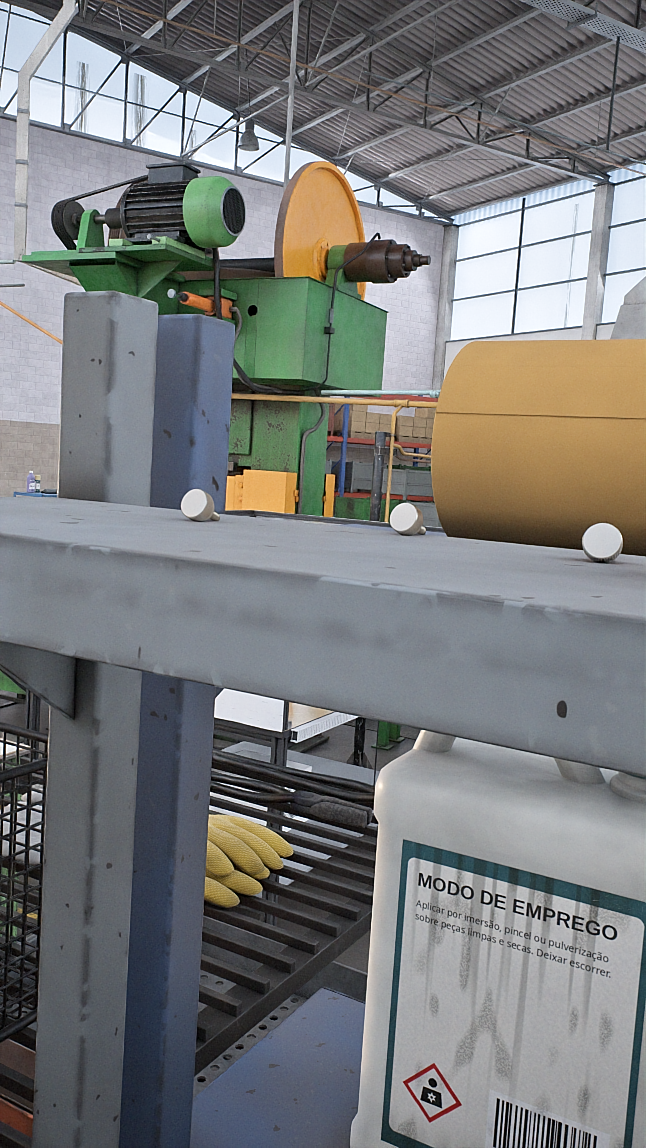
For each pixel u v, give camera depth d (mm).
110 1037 516
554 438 527
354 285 5987
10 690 6494
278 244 5469
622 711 185
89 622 252
